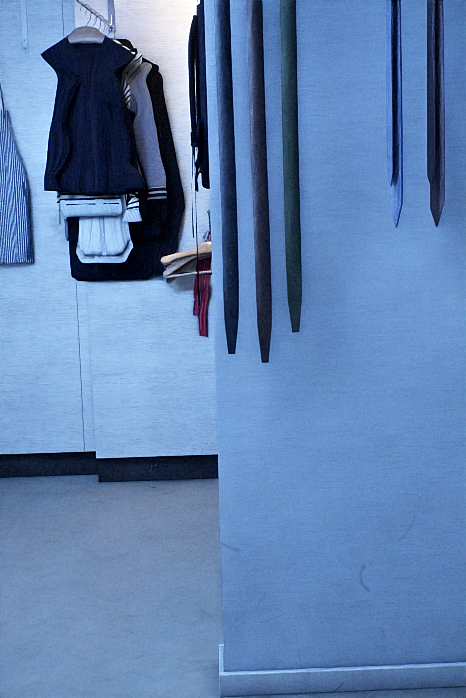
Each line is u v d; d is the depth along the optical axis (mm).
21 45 2930
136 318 2919
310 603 1384
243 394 1338
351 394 1344
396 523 1372
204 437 2977
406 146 1299
